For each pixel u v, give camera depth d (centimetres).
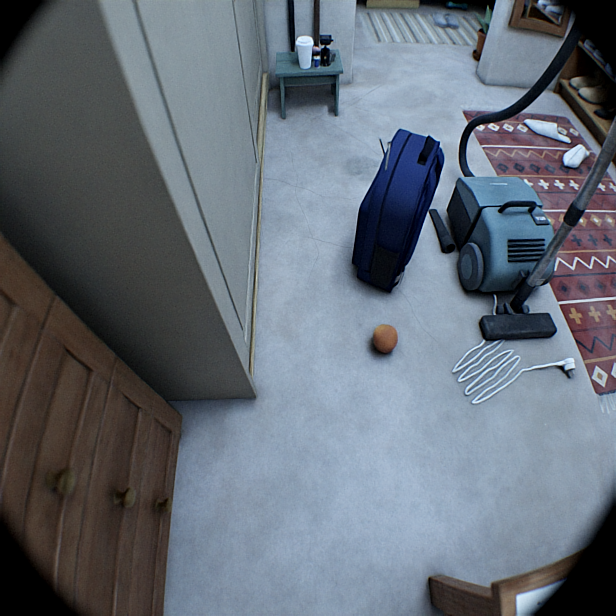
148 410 67.9
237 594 73.7
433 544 77.7
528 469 85.0
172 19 42.6
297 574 75.8
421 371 101.7
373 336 101.9
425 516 81.2
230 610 71.8
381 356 104.8
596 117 161.3
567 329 106.4
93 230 43.6
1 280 32.9
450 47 224.1
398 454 89.7
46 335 40.0
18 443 33.5
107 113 31.2
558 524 76.5
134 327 64.3
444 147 159.8
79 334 47.1
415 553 76.9
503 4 160.7
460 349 104.9
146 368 80.1
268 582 75.0
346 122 172.9
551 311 110.4
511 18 161.2
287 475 88.1
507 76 189.4
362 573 75.4
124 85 29.3
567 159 149.6
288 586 74.5
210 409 98.0
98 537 47.3
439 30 240.5
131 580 53.7
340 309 114.2
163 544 68.6
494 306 109.2
